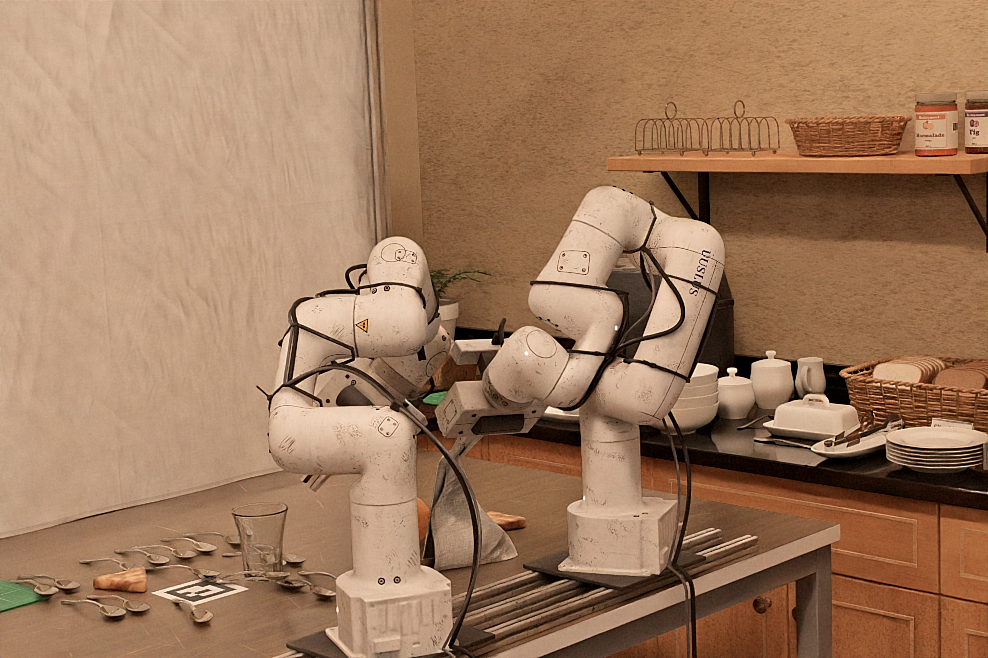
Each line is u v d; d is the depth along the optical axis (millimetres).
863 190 3567
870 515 2924
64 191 2755
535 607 2234
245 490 2966
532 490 2879
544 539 2574
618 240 2259
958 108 3394
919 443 2926
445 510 2438
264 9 3004
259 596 2349
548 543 2551
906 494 2839
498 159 4278
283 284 3077
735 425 3324
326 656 2014
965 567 2814
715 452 3104
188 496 2940
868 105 3532
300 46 3072
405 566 2022
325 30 3106
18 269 2701
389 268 2175
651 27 3892
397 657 1989
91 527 2760
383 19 4351
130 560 2557
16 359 2709
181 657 2112
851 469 2928
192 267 2933
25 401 2726
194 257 2935
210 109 2942
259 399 3062
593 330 2241
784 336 3753
